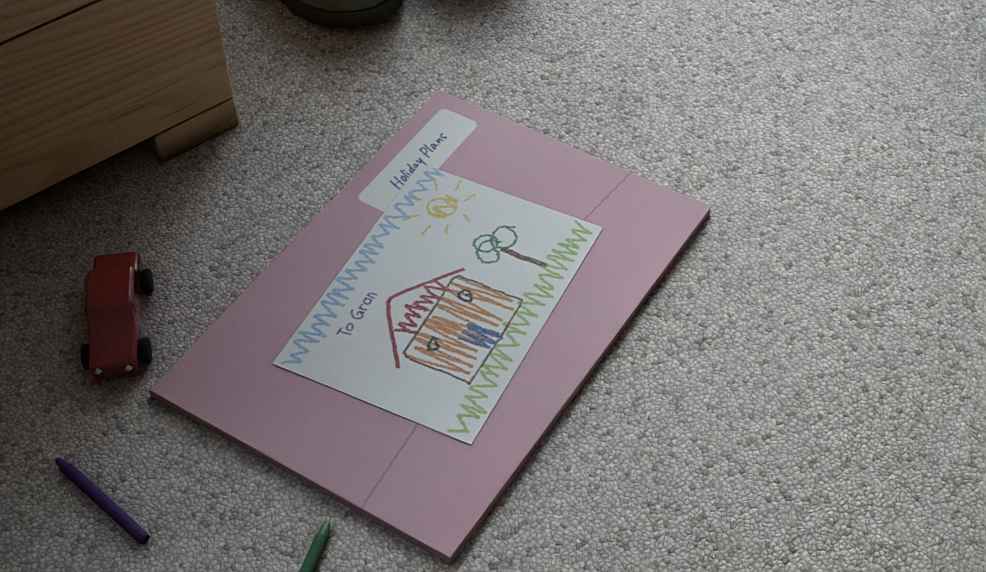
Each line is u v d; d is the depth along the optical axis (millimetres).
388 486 952
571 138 1165
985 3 1265
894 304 1055
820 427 989
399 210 1105
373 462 964
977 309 1052
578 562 925
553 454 977
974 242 1092
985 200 1119
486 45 1236
